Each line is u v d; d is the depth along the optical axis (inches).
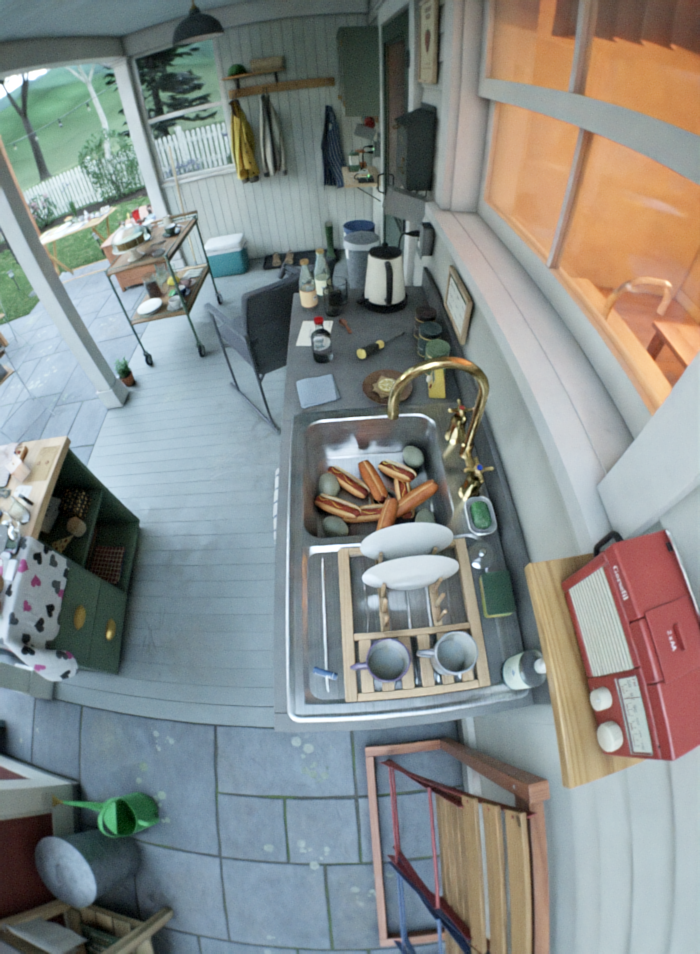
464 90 28.17
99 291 139.50
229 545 72.55
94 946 18.92
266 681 58.23
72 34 38.19
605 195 93.94
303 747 51.99
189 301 93.68
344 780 48.81
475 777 40.54
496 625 29.68
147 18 48.98
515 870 15.98
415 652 29.00
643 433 14.59
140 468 83.73
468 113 30.45
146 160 96.88
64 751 47.84
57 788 38.91
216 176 109.23
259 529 74.36
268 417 84.70
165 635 62.41
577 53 13.04
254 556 71.18
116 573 63.79
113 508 66.65
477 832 21.60
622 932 8.10
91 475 57.05
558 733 12.71
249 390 96.08
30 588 37.76
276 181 114.20
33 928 13.49
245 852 41.09
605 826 14.17
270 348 72.41
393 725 25.70
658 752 8.30
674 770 10.56
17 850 24.28
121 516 69.50
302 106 91.87
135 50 62.42
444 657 27.67
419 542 28.41
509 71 25.63
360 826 44.33
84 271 156.85
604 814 14.68
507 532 32.25
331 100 88.95
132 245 76.13
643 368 46.05
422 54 33.58
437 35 27.21
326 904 35.87
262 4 58.58
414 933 31.42
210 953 27.78
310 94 88.50
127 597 66.34
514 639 28.80
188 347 108.42
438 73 32.00
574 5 15.44
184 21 40.29
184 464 83.84
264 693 57.08
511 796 29.49
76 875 24.94
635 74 56.38
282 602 31.63
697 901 5.21
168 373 102.19
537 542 28.37
